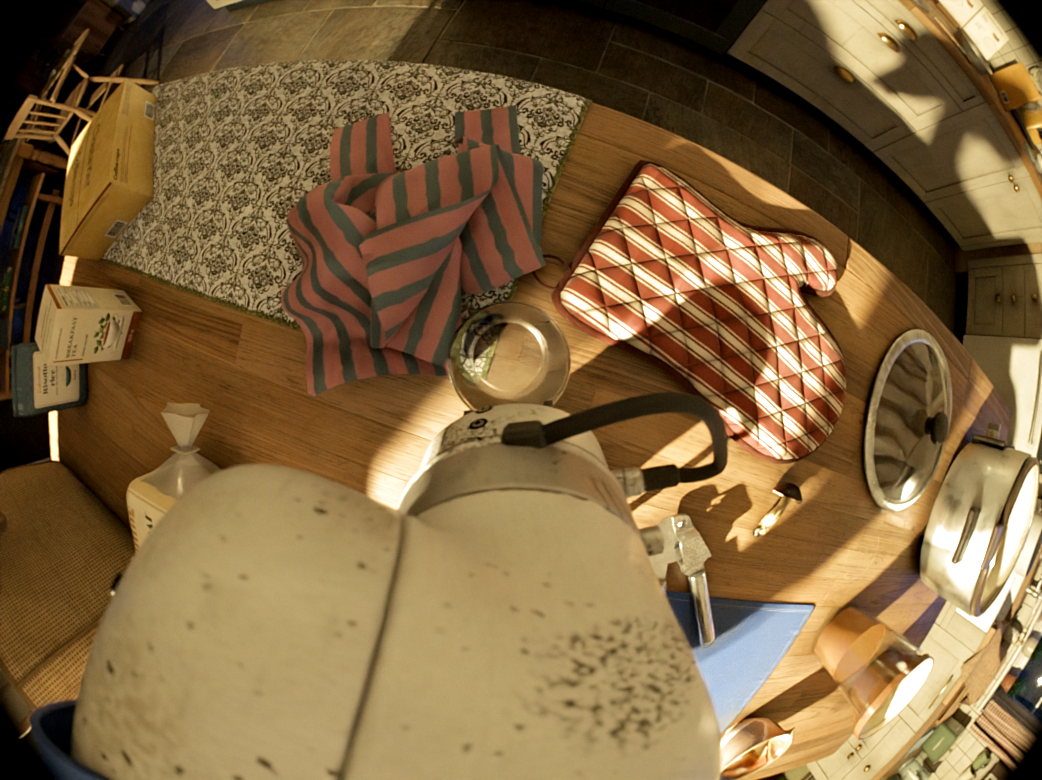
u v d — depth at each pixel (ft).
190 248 0.999
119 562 0.886
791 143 3.805
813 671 1.296
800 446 1.045
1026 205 1.499
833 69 2.509
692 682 0.187
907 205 3.893
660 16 3.035
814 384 1.034
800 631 1.247
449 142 0.999
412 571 0.168
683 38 3.480
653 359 1.044
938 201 3.190
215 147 0.952
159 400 1.061
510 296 1.060
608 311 0.982
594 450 0.474
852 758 2.782
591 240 1.003
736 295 0.981
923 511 1.214
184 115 0.913
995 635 1.640
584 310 0.991
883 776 1.941
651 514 1.147
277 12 3.255
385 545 0.174
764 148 3.820
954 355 1.126
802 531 1.180
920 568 1.184
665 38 3.588
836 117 3.277
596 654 0.176
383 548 0.171
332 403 1.083
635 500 1.140
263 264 1.022
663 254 0.976
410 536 0.194
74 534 0.766
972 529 0.837
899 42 1.405
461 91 0.971
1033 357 2.114
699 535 1.065
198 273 1.012
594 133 1.009
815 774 3.219
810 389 1.035
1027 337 2.258
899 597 1.277
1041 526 1.272
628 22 3.534
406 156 1.000
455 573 0.184
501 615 0.173
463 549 0.217
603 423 0.354
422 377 1.082
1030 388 2.166
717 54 3.616
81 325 0.705
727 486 1.145
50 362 0.591
